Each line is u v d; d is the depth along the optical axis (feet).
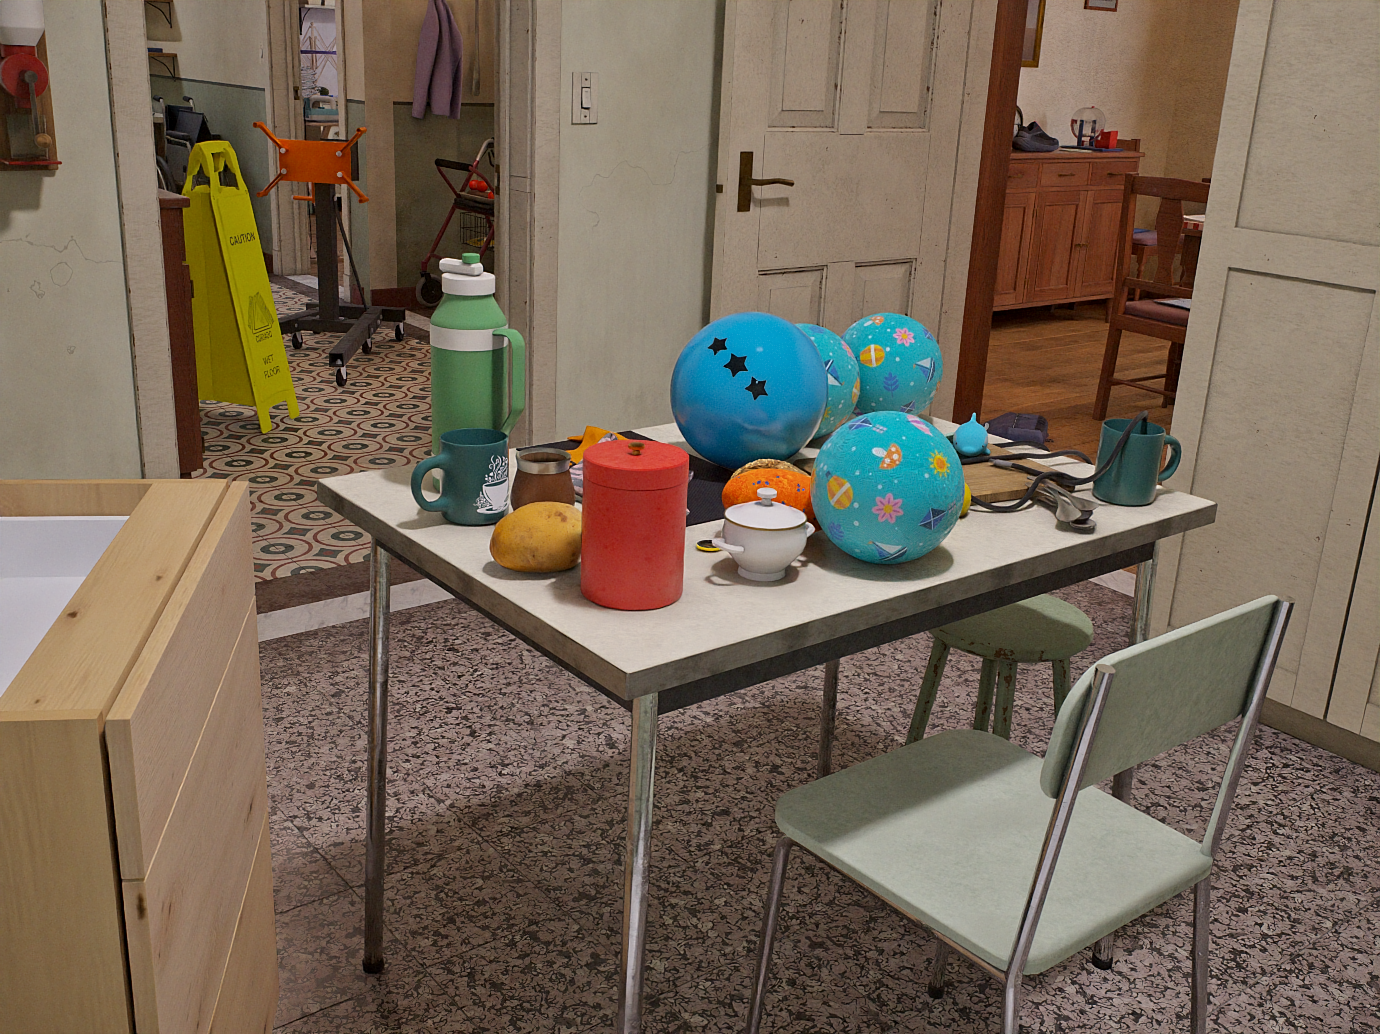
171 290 12.562
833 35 11.293
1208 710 4.823
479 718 9.188
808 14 11.027
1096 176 23.246
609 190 11.006
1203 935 5.334
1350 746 9.168
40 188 8.412
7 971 3.544
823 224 11.751
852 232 12.001
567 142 10.642
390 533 5.389
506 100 10.507
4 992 3.562
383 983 6.570
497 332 5.543
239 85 25.676
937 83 12.168
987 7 12.528
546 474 5.200
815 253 11.785
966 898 4.901
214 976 4.463
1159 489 6.321
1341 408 8.702
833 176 11.671
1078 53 24.436
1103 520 5.845
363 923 7.007
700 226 11.683
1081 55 24.502
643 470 4.502
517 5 10.232
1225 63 25.683
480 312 5.533
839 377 6.576
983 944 4.649
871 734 9.229
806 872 7.630
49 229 8.508
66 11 8.232
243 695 5.062
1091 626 7.295
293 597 11.012
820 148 11.488
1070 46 24.249
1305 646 9.129
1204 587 9.686
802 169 11.423
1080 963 6.966
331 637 10.315
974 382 14.826
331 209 18.909
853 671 10.167
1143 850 5.258
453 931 6.978
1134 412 18.346
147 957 3.602
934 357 6.969
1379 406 8.485
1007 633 7.145
